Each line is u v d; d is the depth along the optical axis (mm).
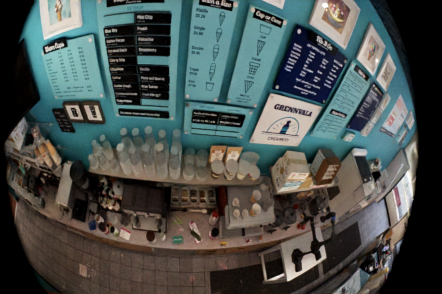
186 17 777
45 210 1276
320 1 645
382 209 3486
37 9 385
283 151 1694
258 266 2439
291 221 1797
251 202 1652
